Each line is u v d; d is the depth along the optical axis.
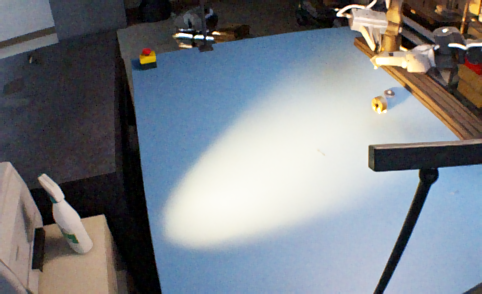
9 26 4.249
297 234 0.919
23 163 1.138
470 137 1.121
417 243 0.868
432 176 0.428
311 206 0.988
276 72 1.551
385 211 0.959
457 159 0.409
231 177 1.085
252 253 0.880
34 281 0.877
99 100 1.421
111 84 1.515
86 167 1.117
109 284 0.949
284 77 1.517
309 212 0.972
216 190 1.046
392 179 1.050
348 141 1.191
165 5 4.455
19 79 1.627
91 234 1.070
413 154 0.408
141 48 3.877
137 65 1.660
